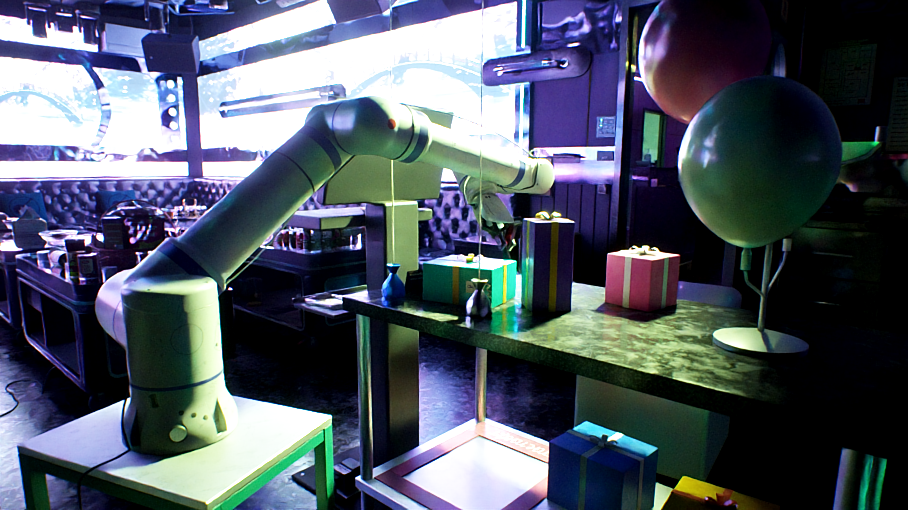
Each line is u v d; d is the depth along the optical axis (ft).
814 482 6.467
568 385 9.393
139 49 23.101
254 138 22.499
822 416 2.625
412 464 5.573
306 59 19.538
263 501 6.083
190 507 2.770
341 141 4.274
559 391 9.139
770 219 2.874
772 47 8.162
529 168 5.275
